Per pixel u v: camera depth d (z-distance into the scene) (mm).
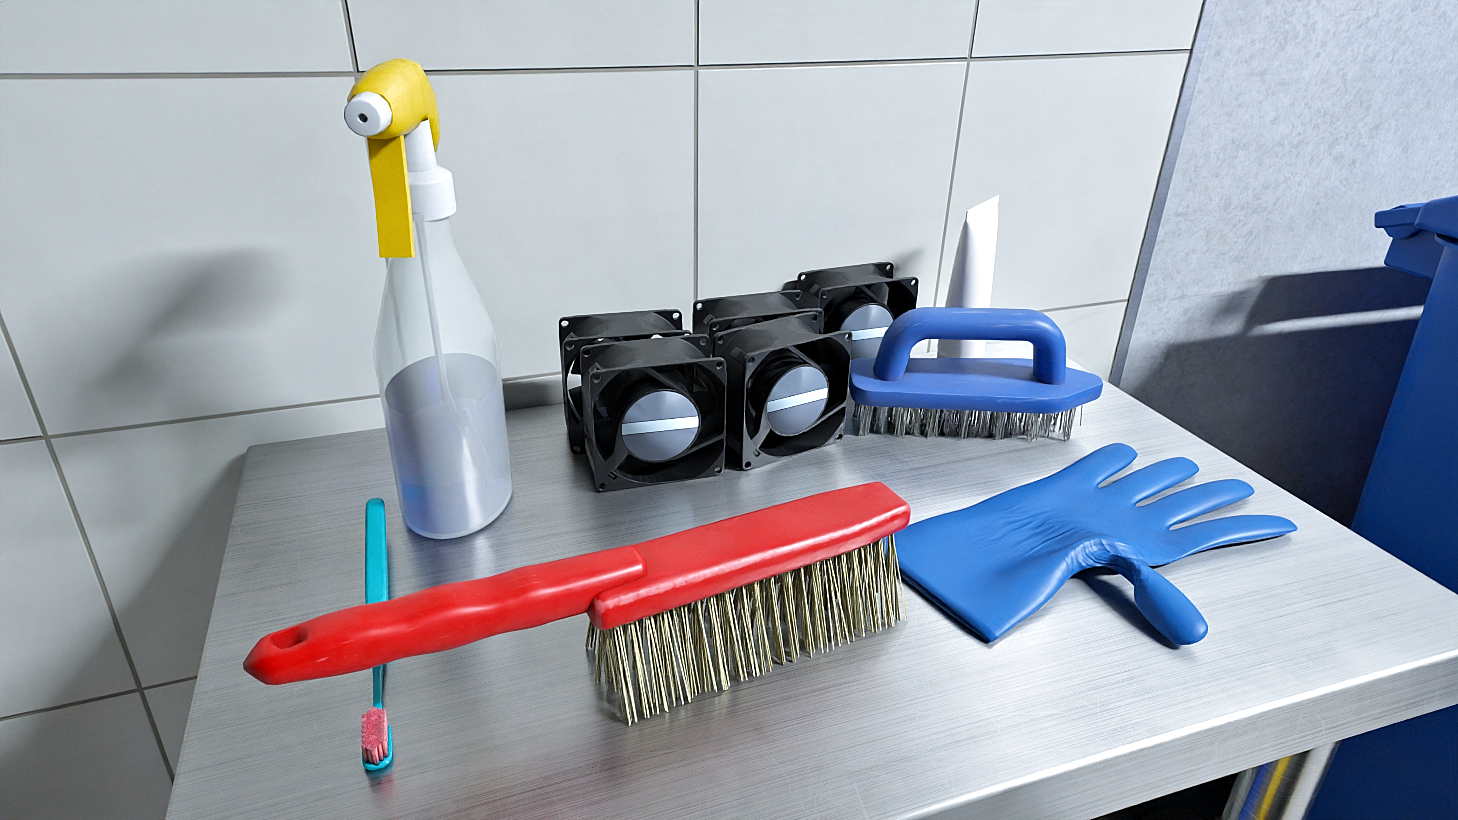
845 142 636
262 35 494
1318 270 857
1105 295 782
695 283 645
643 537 504
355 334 581
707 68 581
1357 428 987
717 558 390
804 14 587
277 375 576
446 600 343
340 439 592
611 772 365
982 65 646
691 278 643
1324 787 880
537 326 620
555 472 562
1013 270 737
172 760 675
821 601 424
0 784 638
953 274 650
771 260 658
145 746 662
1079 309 779
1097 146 710
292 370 578
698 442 550
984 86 654
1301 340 893
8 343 520
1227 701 408
